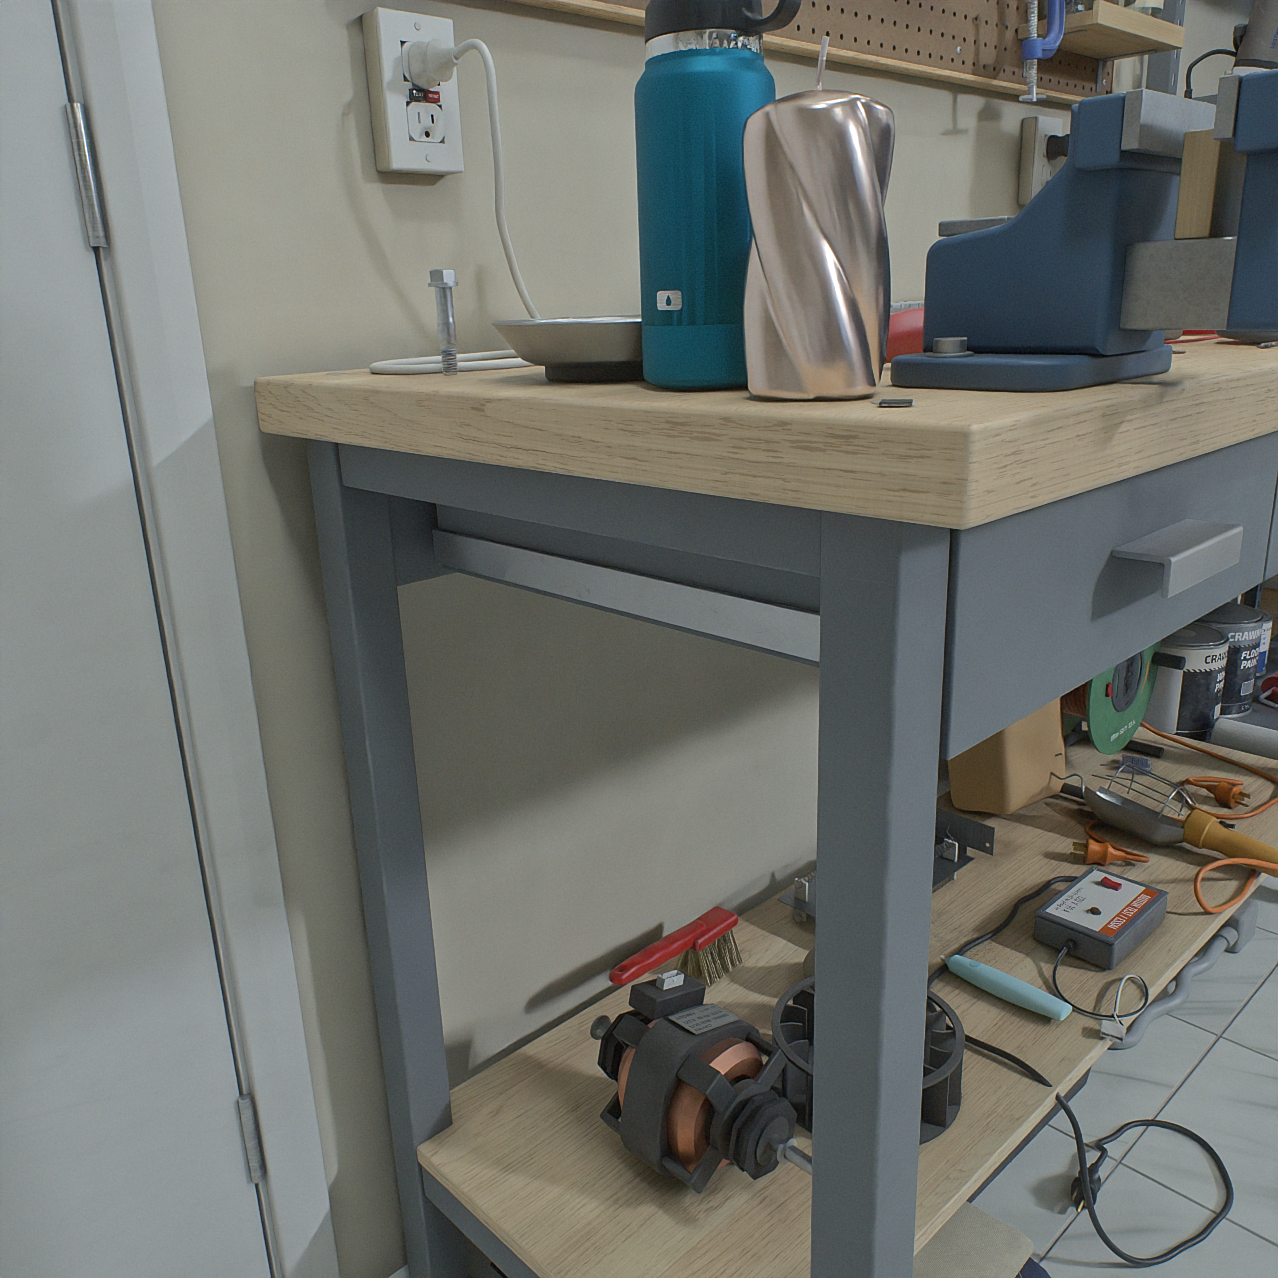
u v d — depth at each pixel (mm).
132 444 803
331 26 844
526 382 691
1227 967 1588
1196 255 498
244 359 847
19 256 731
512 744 1111
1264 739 1895
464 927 1114
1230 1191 1192
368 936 988
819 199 483
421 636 1009
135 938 878
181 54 774
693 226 553
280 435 879
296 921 975
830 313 492
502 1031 1179
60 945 837
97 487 793
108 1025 876
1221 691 1994
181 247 786
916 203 1410
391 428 711
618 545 734
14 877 805
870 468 452
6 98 709
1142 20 1453
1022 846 1526
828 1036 587
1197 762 1768
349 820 994
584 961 1249
